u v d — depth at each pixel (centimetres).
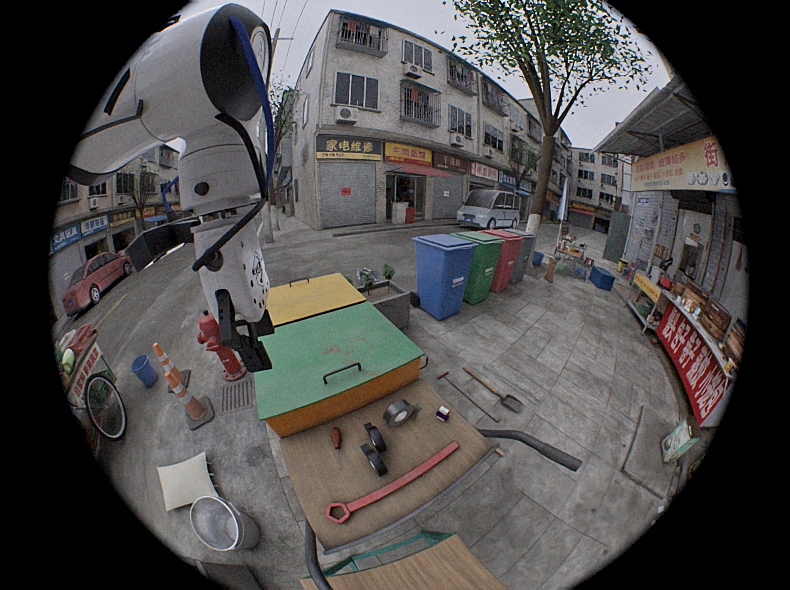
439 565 14.6
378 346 73.7
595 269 330.5
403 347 73.5
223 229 12.7
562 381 133.2
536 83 188.6
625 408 84.4
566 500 46.3
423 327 216.0
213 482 50.2
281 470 76.1
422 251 214.4
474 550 36.8
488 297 278.2
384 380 64.3
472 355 175.3
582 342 174.5
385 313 189.5
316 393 52.8
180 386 78.3
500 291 296.0
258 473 69.4
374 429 48.8
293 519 49.9
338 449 47.9
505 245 253.1
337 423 56.4
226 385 122.8
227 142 10.3
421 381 74.5
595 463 58.9
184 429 72.2
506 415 115.5
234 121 7.5
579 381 128.3
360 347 72.9
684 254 289.4
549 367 150.9
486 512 57.2
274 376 56.3
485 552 34.0
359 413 60.8
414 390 70.6
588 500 37.9
